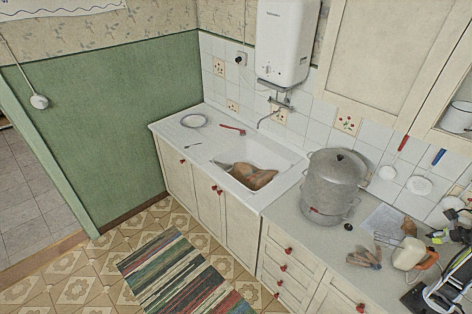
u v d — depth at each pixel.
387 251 1.199
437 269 1.137
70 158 1.751
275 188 1.506
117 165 2.033
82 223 2.052
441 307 0.938
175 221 2.371
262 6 1.207
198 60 2.086
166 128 1.998
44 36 1.362
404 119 0.884
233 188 1.505
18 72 1.360
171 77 1.990
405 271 1.127
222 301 1.837
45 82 1.455
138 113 1.943
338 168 1.136
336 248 1.210
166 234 2.260
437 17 0.719
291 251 1.356
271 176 1.726
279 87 1.380
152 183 2.384
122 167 2.074
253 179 1.717
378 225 1.310
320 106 1.461
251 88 1.752
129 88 1.802
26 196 2.591
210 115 2.147
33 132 1.516
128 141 1.998
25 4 1.260
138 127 2.000
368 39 0.863
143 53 1.752
